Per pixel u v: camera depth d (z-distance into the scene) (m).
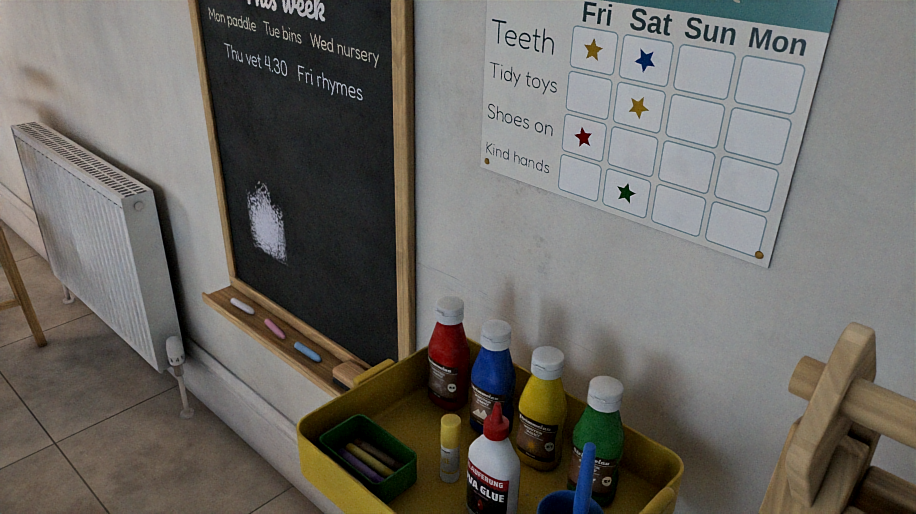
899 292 0.692
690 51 0.754
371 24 1.076
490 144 1.000
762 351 0.816
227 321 1.871
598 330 0.979
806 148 0.708
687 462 0.947
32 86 2.355
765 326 0.803
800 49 0.678
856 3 0.637
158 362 2.026
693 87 0.765
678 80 0.774
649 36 0.781
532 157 0.954
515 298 1.074
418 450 0.970
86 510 1.785
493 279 1.094
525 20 0.888
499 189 1.021
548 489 0.913
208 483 1.871
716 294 0.833
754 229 0.770
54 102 2.254
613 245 0.913
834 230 0.715
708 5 0.725
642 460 0.915
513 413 0.992
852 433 0.423
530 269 1.031
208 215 1.735
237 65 1.385
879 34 0.632
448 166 1.080
